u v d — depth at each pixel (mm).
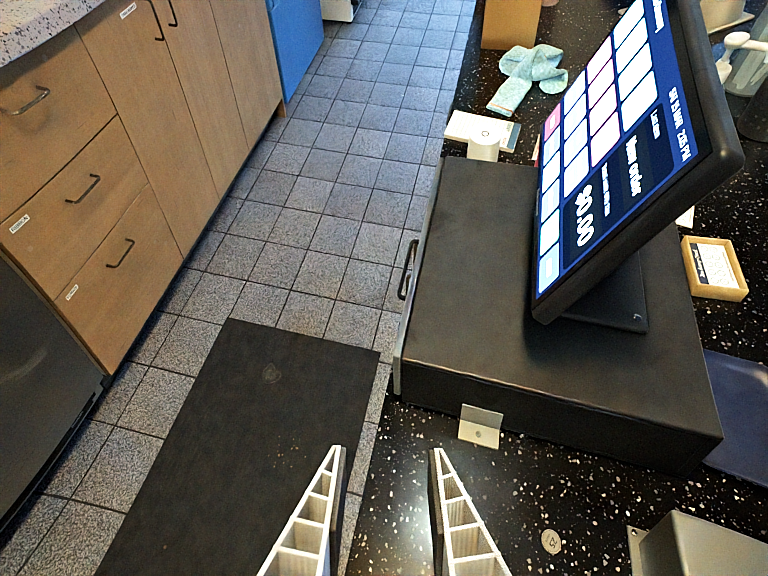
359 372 1671
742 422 685
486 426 691
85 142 1378
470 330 665
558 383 612
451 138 1104
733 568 499
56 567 1377
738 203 935
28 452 1361
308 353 1727
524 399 625
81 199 1343
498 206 810
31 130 1237
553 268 552
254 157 2435
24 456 1353
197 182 1908
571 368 624
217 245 2077
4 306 1235
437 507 144
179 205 1816
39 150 1258
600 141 565
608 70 619
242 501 1437
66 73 1306
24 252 1254
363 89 2769
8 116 1190
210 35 1876
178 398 1651
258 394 1640
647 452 626
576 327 660
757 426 682
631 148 499
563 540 605
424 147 2427
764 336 766
